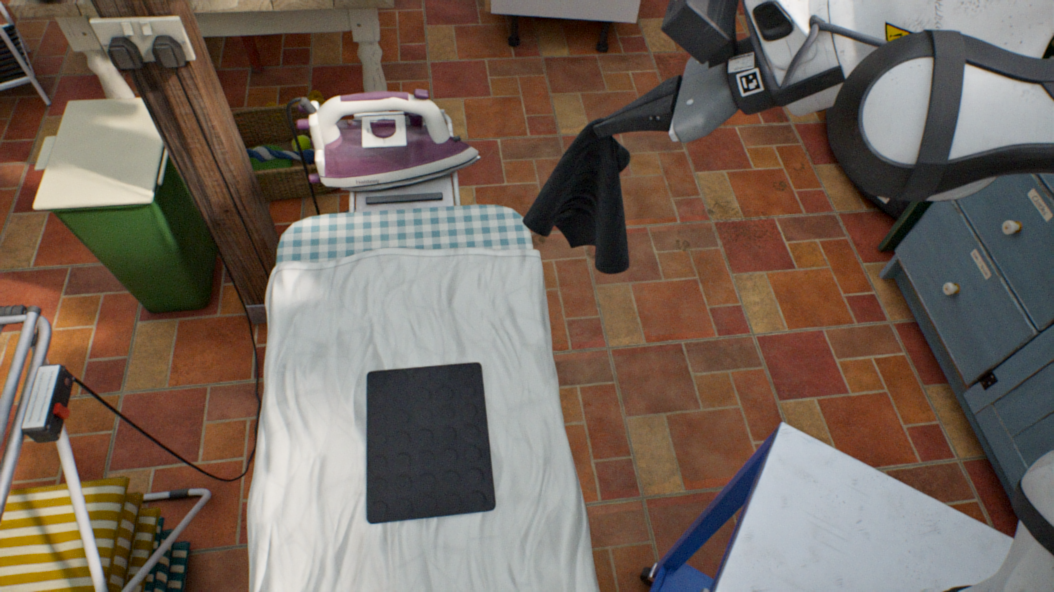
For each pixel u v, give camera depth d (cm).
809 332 211.6
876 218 239.5
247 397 188.8
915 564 84.8
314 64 266.9
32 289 203.7
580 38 285.7
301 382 91.8
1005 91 38.9
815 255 228.6
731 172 247.7
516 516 83.7
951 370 203.1
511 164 243.5
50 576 123.7
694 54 55.0
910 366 207.0
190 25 130.7
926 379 204.8
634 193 239.3
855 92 43.3
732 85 56.9
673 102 61.5
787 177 248.1
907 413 198.1
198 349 196.0
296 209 226.4
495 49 278.4
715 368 202.6
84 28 169.7
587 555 81.8
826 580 83.1
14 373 92.2
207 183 154.5
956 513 88.7
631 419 192.0
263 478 84.1
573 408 192.8
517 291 101.1
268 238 177.5
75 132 169.2
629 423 191.3
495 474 86.5
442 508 83.4
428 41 278.9
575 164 70.3
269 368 92.8
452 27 284.9
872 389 201.8
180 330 199.1
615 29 290.7
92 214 161.8
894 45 42.6
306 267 101.7
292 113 234.1
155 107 136.1
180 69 129.9
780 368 203.9
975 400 186.0
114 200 158.3
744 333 210.0
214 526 169.5
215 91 142.9
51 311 200.0
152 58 126.1
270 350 94.3
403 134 109.4
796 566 83.8
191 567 164.0
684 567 149.4
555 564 80.2
